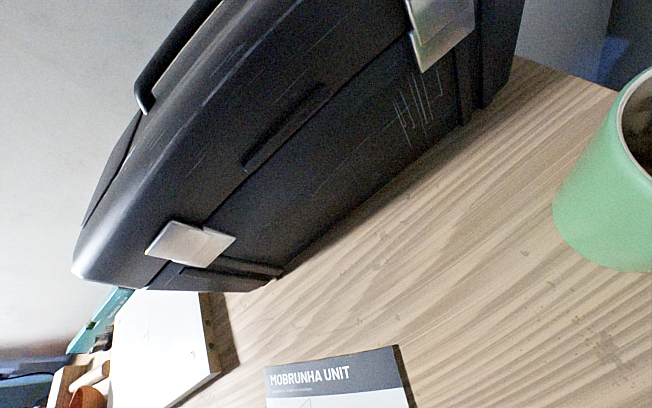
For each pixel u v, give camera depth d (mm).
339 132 148
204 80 99
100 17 210
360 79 125
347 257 220
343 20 99
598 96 147
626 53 524
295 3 89
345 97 130
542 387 112
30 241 341
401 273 187
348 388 170
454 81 157
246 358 239
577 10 439
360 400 161
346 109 137
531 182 156
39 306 449
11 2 170
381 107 147
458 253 168
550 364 114
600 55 547
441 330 154
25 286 396
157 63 144
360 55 114
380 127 161
